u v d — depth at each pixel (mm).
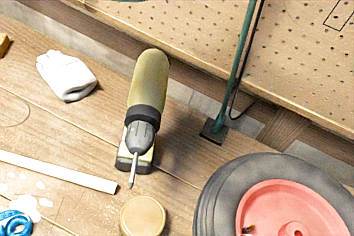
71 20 811
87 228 614
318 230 658
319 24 532
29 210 611
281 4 535
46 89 780
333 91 610
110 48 823
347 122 640
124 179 687
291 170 693
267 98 671
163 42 683
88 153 705
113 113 781
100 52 848
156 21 661
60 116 745
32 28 896
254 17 569
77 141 716
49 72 748
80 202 640
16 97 750
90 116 762
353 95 595
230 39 618
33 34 876
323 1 506
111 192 648
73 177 643
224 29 609
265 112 754
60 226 607
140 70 549
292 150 806
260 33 585
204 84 772
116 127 759
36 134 706
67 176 642
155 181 699
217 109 814
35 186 640
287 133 771
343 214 664
